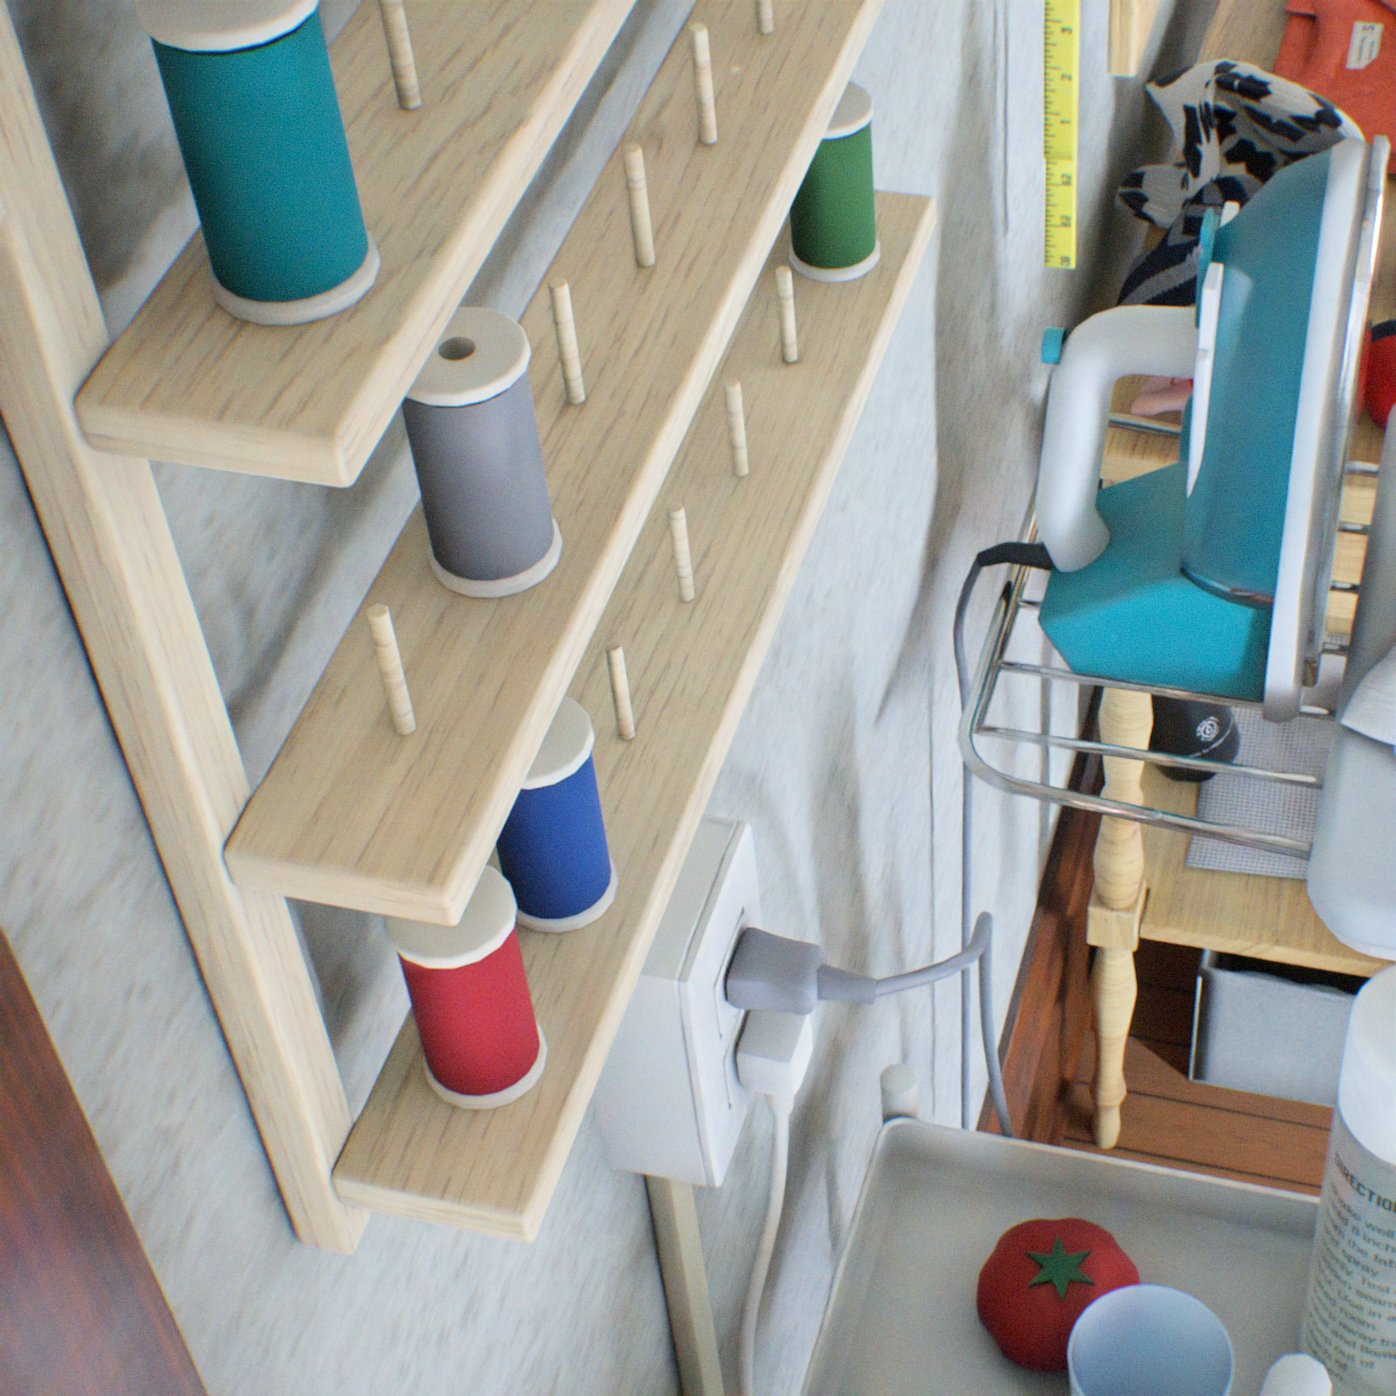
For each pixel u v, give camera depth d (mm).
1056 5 1213
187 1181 560
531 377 614
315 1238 619
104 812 499
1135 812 1180
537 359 619
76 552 459
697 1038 820
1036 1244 1128
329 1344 658
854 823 1217
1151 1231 1178
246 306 441
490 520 546
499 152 476
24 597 458
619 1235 917
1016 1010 1869
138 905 518
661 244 649
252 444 427
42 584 463
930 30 1114
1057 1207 1189
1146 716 1736
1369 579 1258
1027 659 1695
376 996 653
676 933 813
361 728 535
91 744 489
